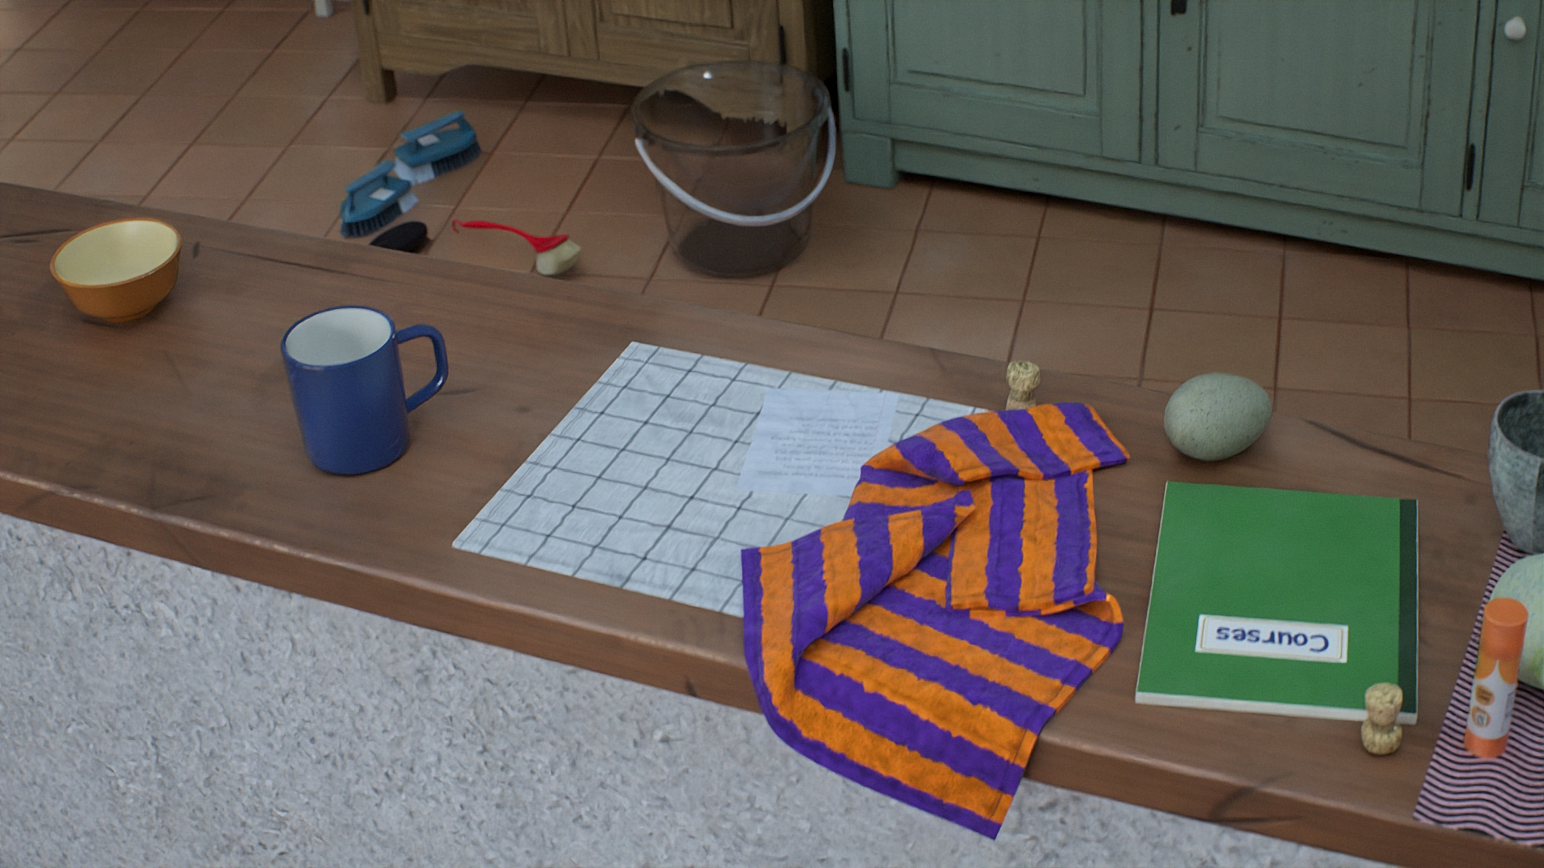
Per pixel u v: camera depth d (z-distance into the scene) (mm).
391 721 1736
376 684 1719
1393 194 3615
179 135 4372
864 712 1440
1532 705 1387
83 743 1936
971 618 1486
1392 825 1327
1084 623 1476
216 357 1807
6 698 1952
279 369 1787
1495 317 3581
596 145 4214
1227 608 1473
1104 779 1400
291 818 1862
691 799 1642
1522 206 3530
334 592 1602
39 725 1952
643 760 1641
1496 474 1478
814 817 1600
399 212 4044
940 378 1722
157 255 1900
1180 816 1392
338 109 4411
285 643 1739
